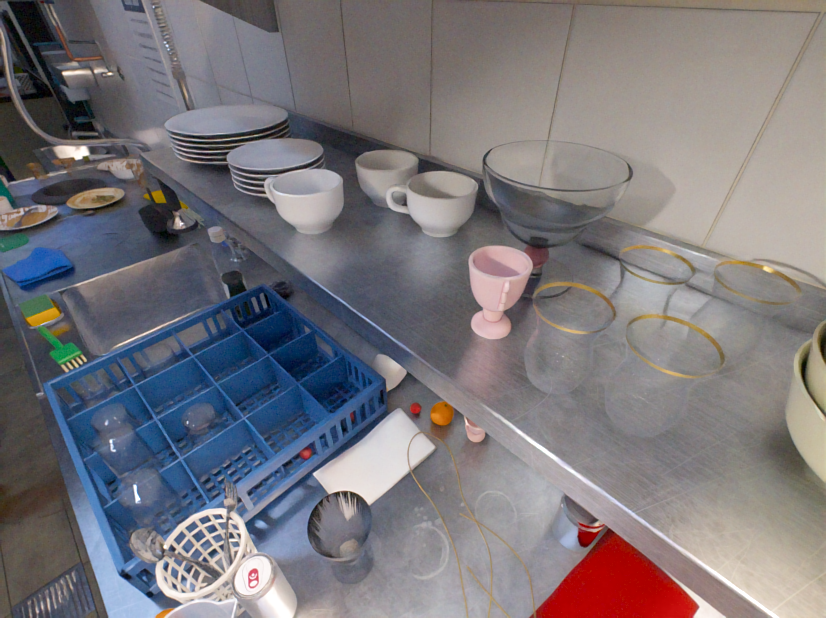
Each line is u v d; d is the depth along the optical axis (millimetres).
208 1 678
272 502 734
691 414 308
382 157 605
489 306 347
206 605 510
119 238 1485
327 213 498
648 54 382
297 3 702
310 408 850
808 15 302
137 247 1435
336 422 771
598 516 273
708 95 364
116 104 1965
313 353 1000
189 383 919
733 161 373
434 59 554
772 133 345
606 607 604
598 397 320
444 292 428
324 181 544
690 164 398
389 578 641
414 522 708
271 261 510
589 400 318
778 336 376
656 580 630
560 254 488
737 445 287
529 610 609
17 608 1341
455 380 333
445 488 755
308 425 856
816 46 306
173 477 708
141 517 696
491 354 357
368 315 398
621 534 265
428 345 365
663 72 380
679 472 271
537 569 652
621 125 426
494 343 368
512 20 457
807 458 247
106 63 1615
